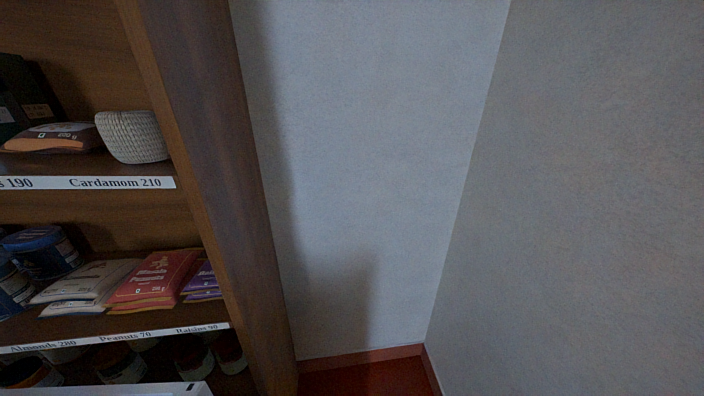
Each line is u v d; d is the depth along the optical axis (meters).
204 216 0.362
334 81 0.577
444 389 0.994
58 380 0.617
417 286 0.997
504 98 0.595
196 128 0.339
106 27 0.442
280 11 0.497
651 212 0.326
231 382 0.668
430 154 0.717
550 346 0.489
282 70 0.547
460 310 0.843
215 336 0.757
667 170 0.309
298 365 1.093
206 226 0.370
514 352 0.590
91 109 0.496
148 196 0.601
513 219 0.579
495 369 0.664
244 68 0.532
